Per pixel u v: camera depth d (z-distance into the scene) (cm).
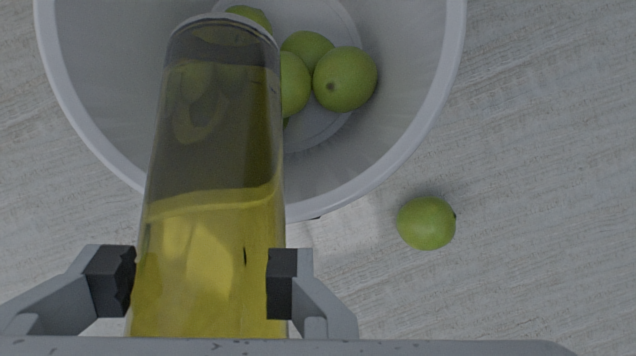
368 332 58.5
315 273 57.2
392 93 38.1
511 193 56.1
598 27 53.3
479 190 56.0
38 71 53.0
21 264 56.4
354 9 49.6
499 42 53.4
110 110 31.5
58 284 12.0
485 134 55.0
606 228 57.0
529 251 57.3
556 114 54.7
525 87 54.2
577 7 52.9
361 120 45.4
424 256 57.1
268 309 13.4
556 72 54.0
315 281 12.6
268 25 47.8
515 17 53.0
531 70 53.9
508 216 56.5
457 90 54.1
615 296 58.4
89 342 9.3
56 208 55.4
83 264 12.9
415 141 28.5
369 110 44.5
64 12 28.5
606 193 56.3
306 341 9.6
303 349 9.4
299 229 56.3
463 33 27.7
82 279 12.5
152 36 41.5
